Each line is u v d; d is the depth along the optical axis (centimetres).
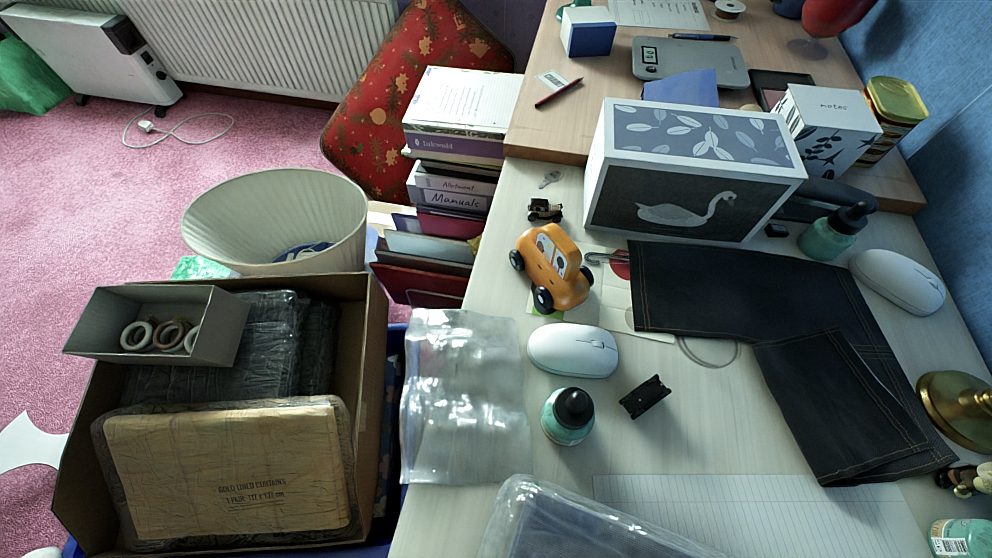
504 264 49.9
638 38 72.2
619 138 44.1
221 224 89.7
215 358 57.6
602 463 37.3
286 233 101.7
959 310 48.1
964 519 32.9
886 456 37.4
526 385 41.3
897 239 52.8
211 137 177.4
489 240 52.0
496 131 82.6
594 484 36.2
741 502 35.5
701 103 53.3
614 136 44.3
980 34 51.7
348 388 72.0
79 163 166.9
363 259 96.9
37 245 143.0
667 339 44.3
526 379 41.7
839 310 46.3
